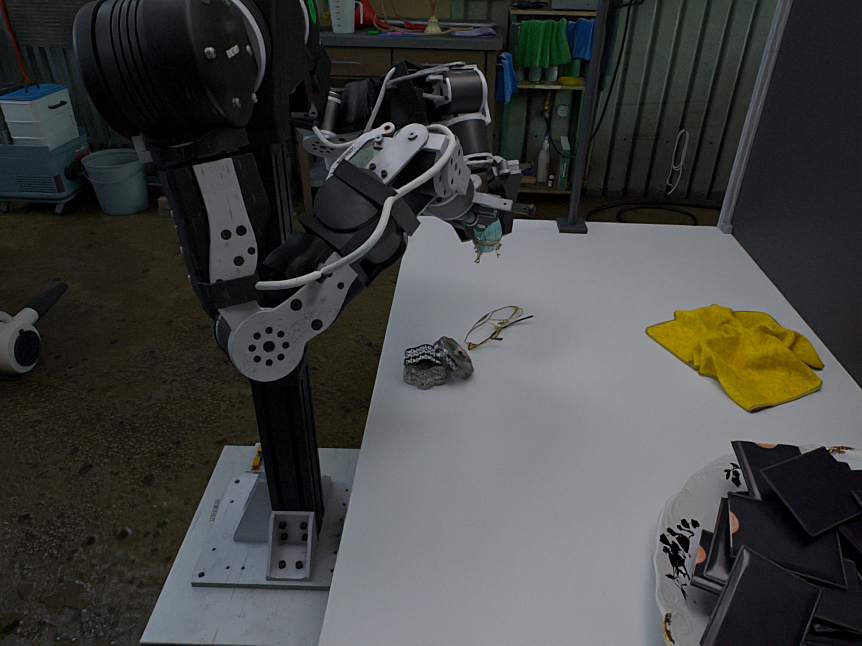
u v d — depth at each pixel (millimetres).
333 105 921
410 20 2994
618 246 1312
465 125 816
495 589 626
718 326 1019
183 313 2394
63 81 3363
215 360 2143
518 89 3260
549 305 1101
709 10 3030
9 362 1966
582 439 813
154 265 2727
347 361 2152
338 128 907
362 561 651
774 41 1193
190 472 1706
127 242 2917
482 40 2732
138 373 2076
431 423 834
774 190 1196
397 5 3069
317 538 931
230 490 1020
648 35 3096
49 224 3073
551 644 579
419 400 874
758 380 921
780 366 919
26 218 3130
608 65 3106
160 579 1428
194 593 873
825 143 1034
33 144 2967
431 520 698
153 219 3148
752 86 3192
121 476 1688
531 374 930
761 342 962
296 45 619
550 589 627
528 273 1202
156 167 3597
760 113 1262
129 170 3083
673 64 3166
